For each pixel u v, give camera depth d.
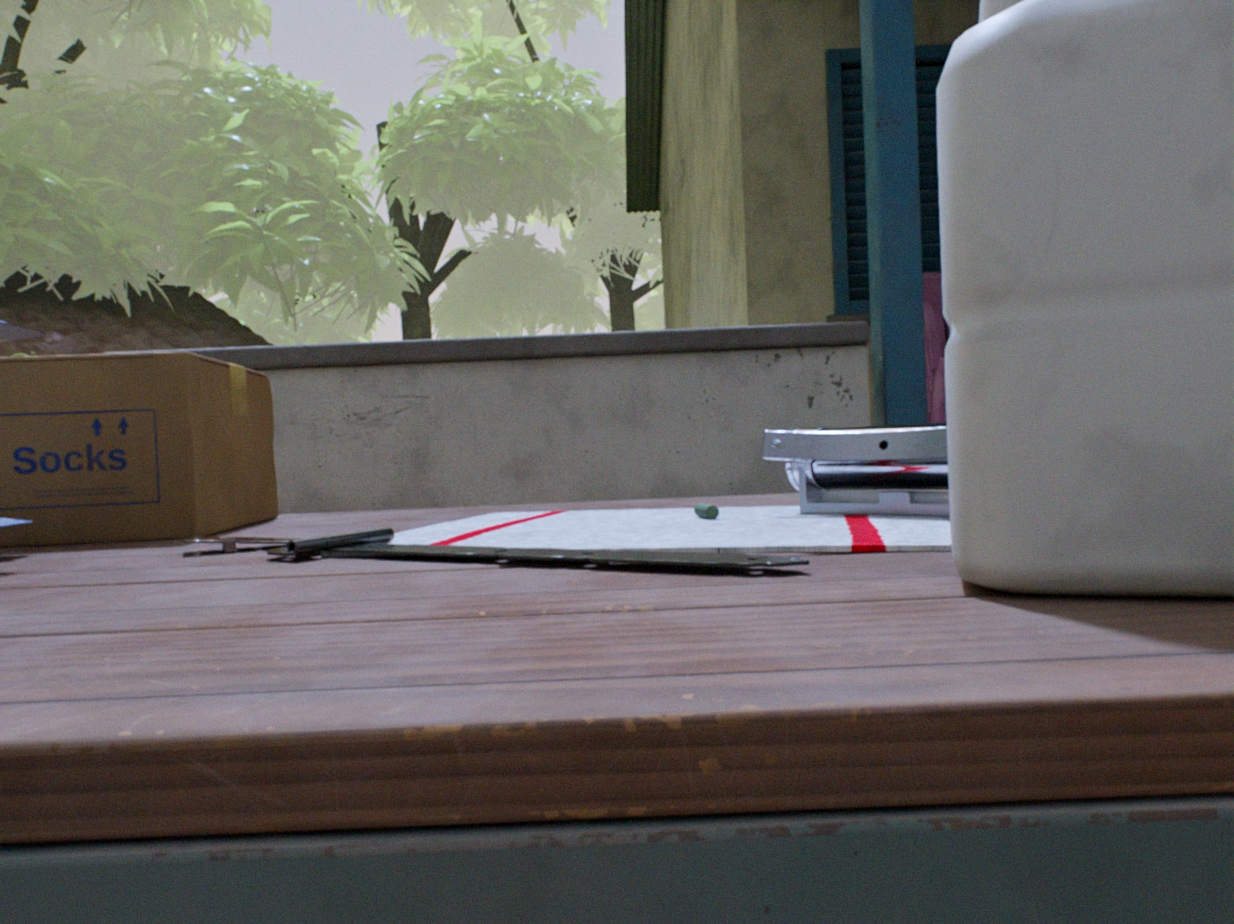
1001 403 0.341
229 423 0.859
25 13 11.887
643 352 2.188
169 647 0.322
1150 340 0.323
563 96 13.550
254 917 0.218
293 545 0.565
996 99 0.338
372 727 0.221
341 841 0.220
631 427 2.205
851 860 0.218
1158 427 0.323
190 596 0.443
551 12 18.570
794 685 0.239
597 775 0.219
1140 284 0.326
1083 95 0.328
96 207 10.998
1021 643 0.275
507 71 13.451
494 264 15.295
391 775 0.219
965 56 0.348
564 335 2.180
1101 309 0.331
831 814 0.223
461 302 15.972
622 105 16.914
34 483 0.757
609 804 0.220
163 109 12.518
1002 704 0.220
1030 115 0.334
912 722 0.219
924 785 0.220
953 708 0.220
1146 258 0.323
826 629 0.307
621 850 0.218
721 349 2.189
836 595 0.371
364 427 2.203
